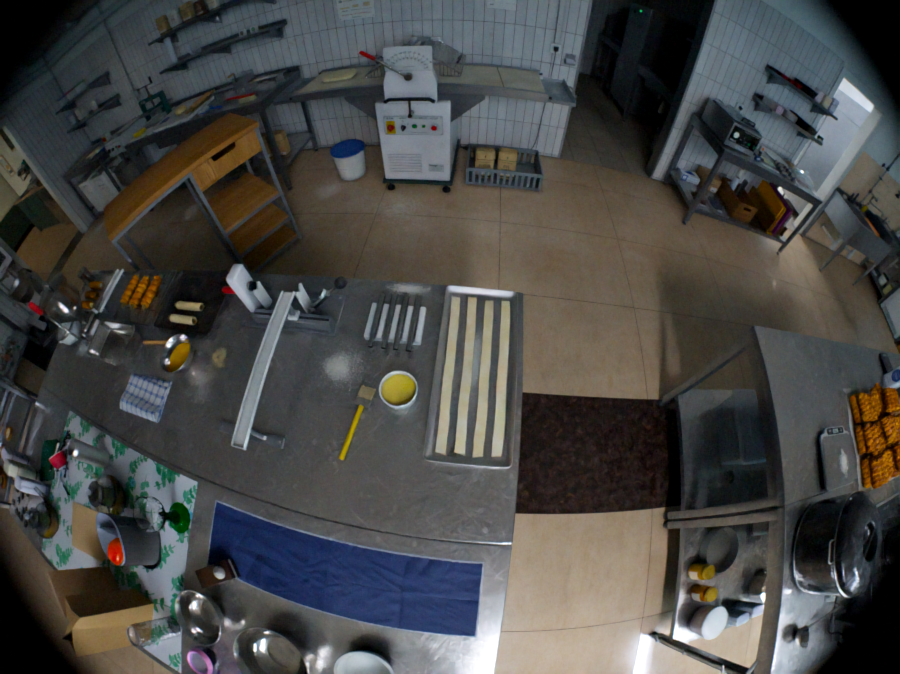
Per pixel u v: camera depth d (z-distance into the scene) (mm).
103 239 2592
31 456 629
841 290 2166
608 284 2085
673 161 2489
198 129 1988
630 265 2173
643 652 966
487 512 709
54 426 721
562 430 1629
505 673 1000
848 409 723
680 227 2415
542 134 2637
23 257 2800
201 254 2294
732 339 1867
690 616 902
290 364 897
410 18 1815
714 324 1930
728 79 1598
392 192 2538
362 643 536
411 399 826
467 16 1774
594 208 2467
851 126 1372
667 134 2306
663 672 867
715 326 1922
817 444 684
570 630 1101
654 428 1604
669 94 2236
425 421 822
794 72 1195
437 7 1723
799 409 764
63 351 902
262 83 2104
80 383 830
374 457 776
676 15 2355
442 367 889
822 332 1877
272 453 770
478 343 922
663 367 1784
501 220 2364
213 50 1670
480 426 807
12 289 1529
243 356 908
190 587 551
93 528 561
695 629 819
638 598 1144
